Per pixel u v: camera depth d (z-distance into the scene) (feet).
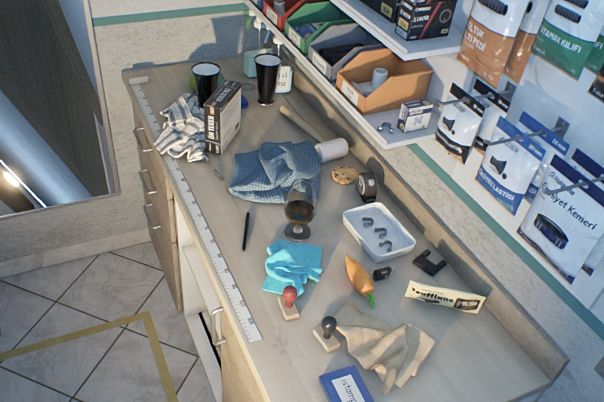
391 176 4.822
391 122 3.951
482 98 3.417
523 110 3.329
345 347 3.695
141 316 7.194
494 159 3.114
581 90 2.938
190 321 6.830
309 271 4.104
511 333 3.848
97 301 7.334
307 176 4.875
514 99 3.374
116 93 6.526
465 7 3.580
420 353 3.595
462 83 3.763
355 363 3.607
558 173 2.849
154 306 7.333
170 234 6.017
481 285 4.031
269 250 4.262
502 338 3.836
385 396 3.442
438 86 4.000
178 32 6.368
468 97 3.265
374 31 3.554
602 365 3.177
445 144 3.422
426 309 3.985
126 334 6.977
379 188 5.006
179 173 4.974
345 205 4.796
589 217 2.695
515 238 3.627
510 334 3.866
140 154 6.836
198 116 5.343
